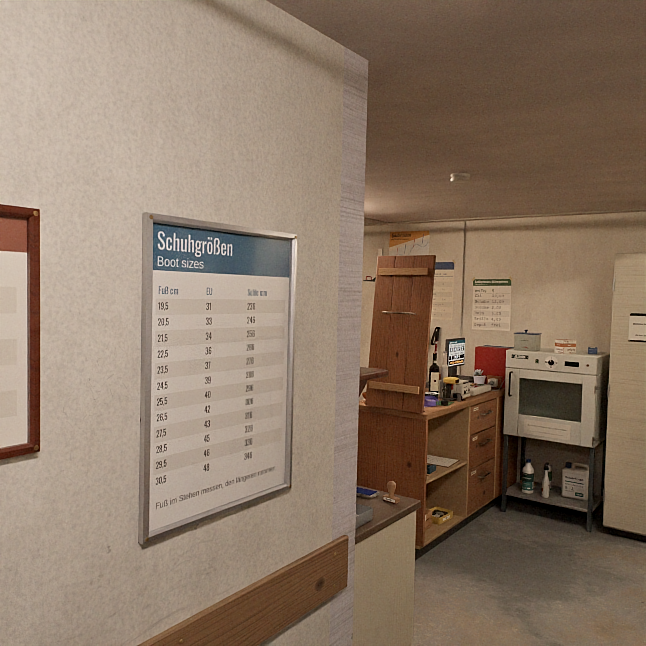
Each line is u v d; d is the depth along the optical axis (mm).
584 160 3033
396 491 4080
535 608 3477
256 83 1428
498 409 4949
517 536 4498
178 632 1298
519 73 1871
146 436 1209
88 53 1089
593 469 4594
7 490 1012
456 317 5657
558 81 1935
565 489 4878
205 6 1295
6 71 979
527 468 4957
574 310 5066
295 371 1595
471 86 1994
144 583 1243
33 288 1012
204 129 1308
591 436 4569
